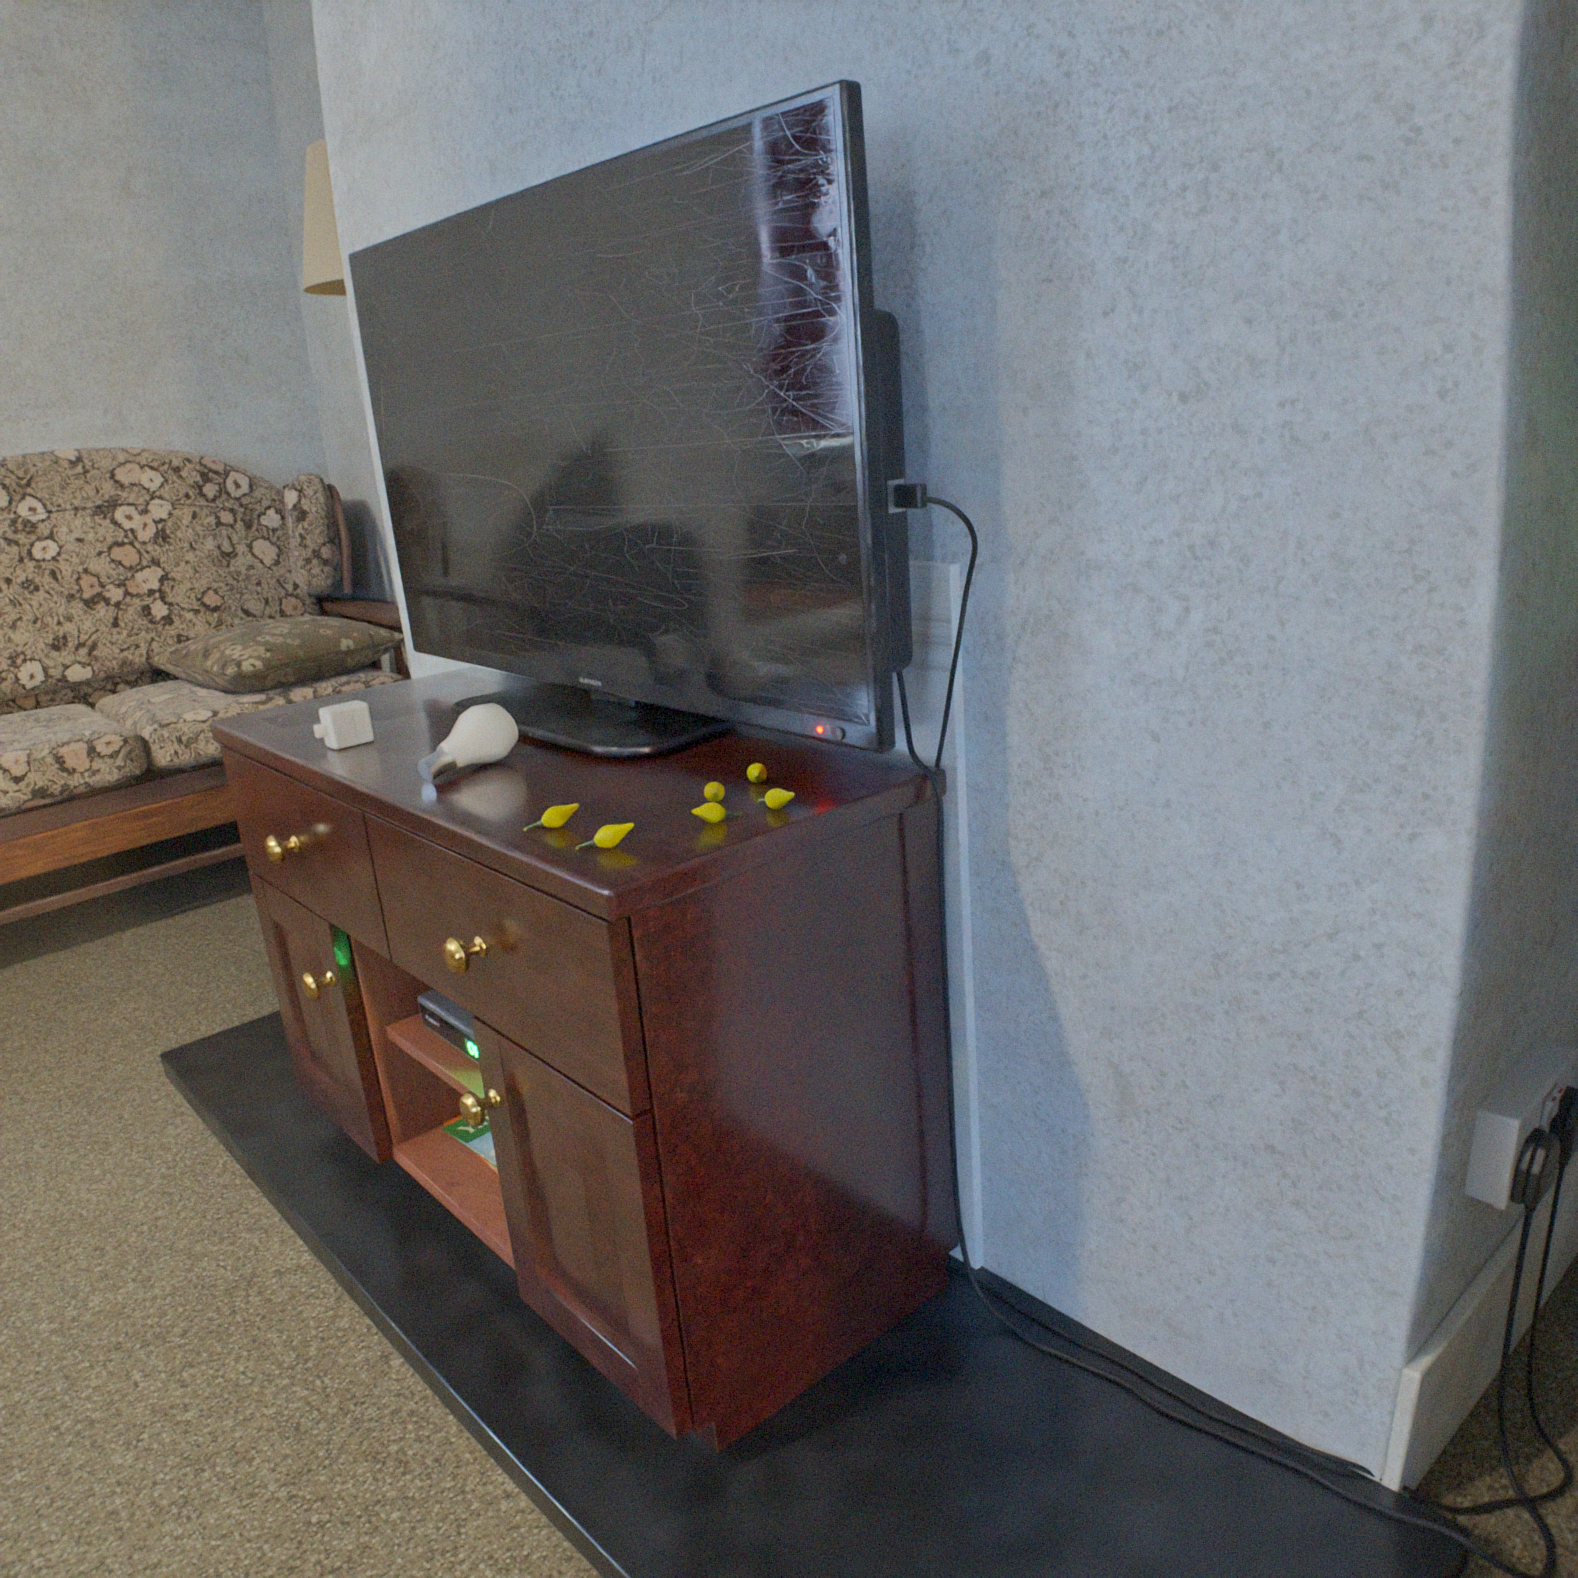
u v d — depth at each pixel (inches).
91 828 94.55
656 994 37.09
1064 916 43.47
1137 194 34.40
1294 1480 39.79
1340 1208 38.08
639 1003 36.91
